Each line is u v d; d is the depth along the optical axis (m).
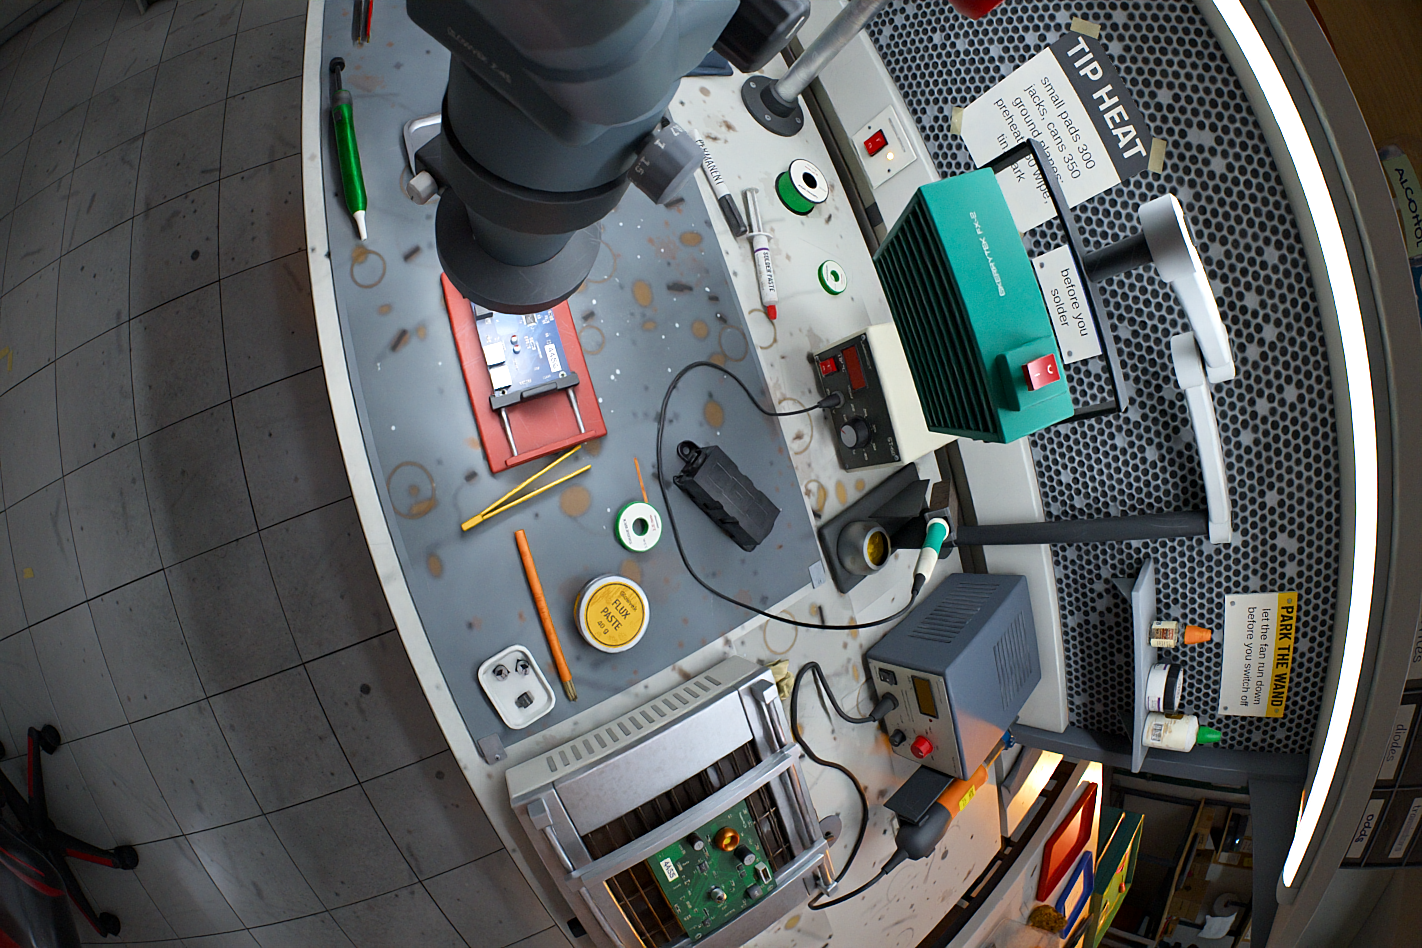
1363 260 0.077
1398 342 0.064
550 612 0.385
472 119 0.137
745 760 0.381
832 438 0.549
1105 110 0.307
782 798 0.382
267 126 0.876
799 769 0.394
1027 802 0.688
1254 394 0.261
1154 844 2.241
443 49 0.394
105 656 0.544
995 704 0.455
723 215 0.525
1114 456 0.406
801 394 0.537
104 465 0.615
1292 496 0.237
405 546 0.340
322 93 0.332
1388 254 0.060
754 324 0.521
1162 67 0.242
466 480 0.370
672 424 0.459
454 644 0.346
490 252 0.235
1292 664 0.231
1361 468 0.098
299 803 0.742
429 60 0.386
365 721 0.867
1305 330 0.204
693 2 0.109
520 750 0.356
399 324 0.358
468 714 0.341
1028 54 0.346
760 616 0.477
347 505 0.930
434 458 0.360
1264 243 0.220
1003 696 0.463
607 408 0.433
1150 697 0.347
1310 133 0.082
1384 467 0.081
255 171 0.862
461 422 0.374
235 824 0.638
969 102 0.424
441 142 0.164
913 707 0.471
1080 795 0.775
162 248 0.725
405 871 0.821
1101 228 0.356
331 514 0.909
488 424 0.376
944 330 0.272
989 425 0.246
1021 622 0.493
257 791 0.694
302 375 0.909
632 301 0.458
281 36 0.883
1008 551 0.533
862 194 0.635
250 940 0.541
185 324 0.761
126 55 0.578
